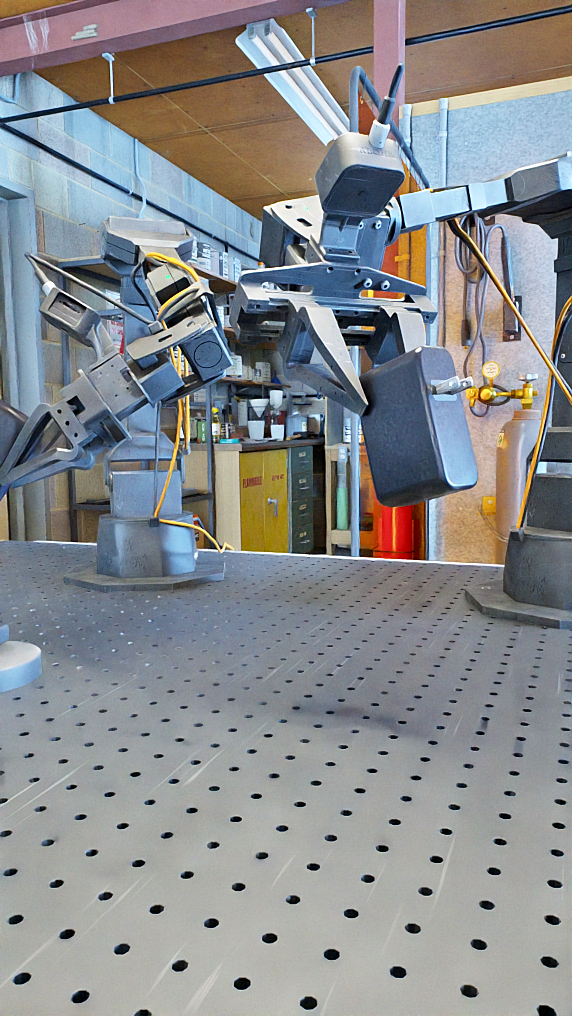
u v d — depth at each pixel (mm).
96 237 3977
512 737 475
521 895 317
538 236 2433
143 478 984
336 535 5537
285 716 513
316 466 6199
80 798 404
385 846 355
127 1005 260
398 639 694
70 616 798
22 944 292
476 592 842
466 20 3107
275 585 939
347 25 3126
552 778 420
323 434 5985
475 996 267
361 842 358
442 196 665
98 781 423
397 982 269
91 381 668
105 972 276
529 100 2402
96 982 271
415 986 267
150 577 953
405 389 453
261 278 512
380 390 469
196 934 295
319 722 502
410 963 278
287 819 379
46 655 661
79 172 3831
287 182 5082
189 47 3286
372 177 489
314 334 484
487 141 2457
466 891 320
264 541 4713
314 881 328
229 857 347
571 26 3174
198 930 297
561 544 758
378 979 270
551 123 2386
